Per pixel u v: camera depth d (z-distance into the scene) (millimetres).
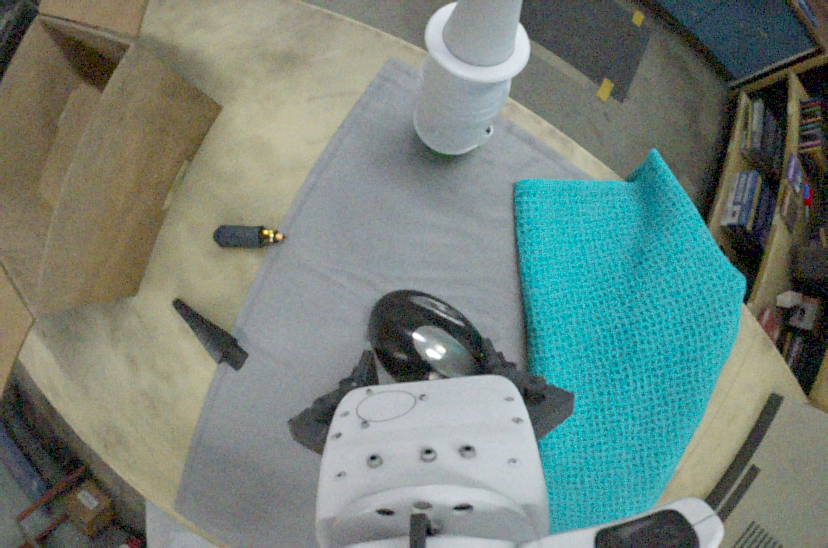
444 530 89
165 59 240
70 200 139
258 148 257
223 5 237
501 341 277
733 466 313
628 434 217
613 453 220
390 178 264
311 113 257
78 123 234
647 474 200
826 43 420
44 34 126
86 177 145
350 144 260
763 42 741
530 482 102
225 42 243
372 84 256
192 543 459
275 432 282
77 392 269
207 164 256
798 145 704
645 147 1185
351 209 266
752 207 958
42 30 119
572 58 1131
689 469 315
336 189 263
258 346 273
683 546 50
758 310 754
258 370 275
